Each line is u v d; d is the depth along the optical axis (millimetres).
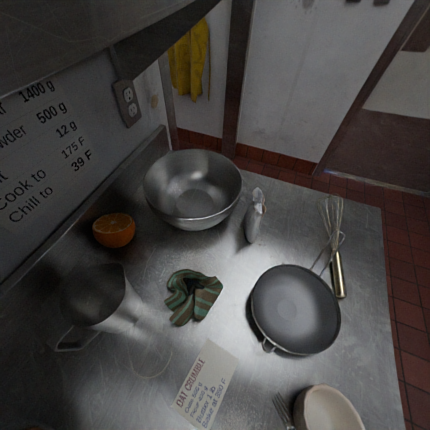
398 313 1359
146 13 140
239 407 387
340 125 1632
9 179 361
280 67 1490
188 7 365
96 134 506
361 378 417
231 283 517
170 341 443
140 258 547
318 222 627
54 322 458
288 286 511
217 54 1568
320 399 382
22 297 428
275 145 1964
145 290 501
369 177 1985
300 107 1639
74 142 447
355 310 488
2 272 411
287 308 486
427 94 1426
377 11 1172
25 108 351
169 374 411
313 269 542
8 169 355
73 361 420
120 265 394
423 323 1333
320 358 433
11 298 408
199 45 1488
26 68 91
